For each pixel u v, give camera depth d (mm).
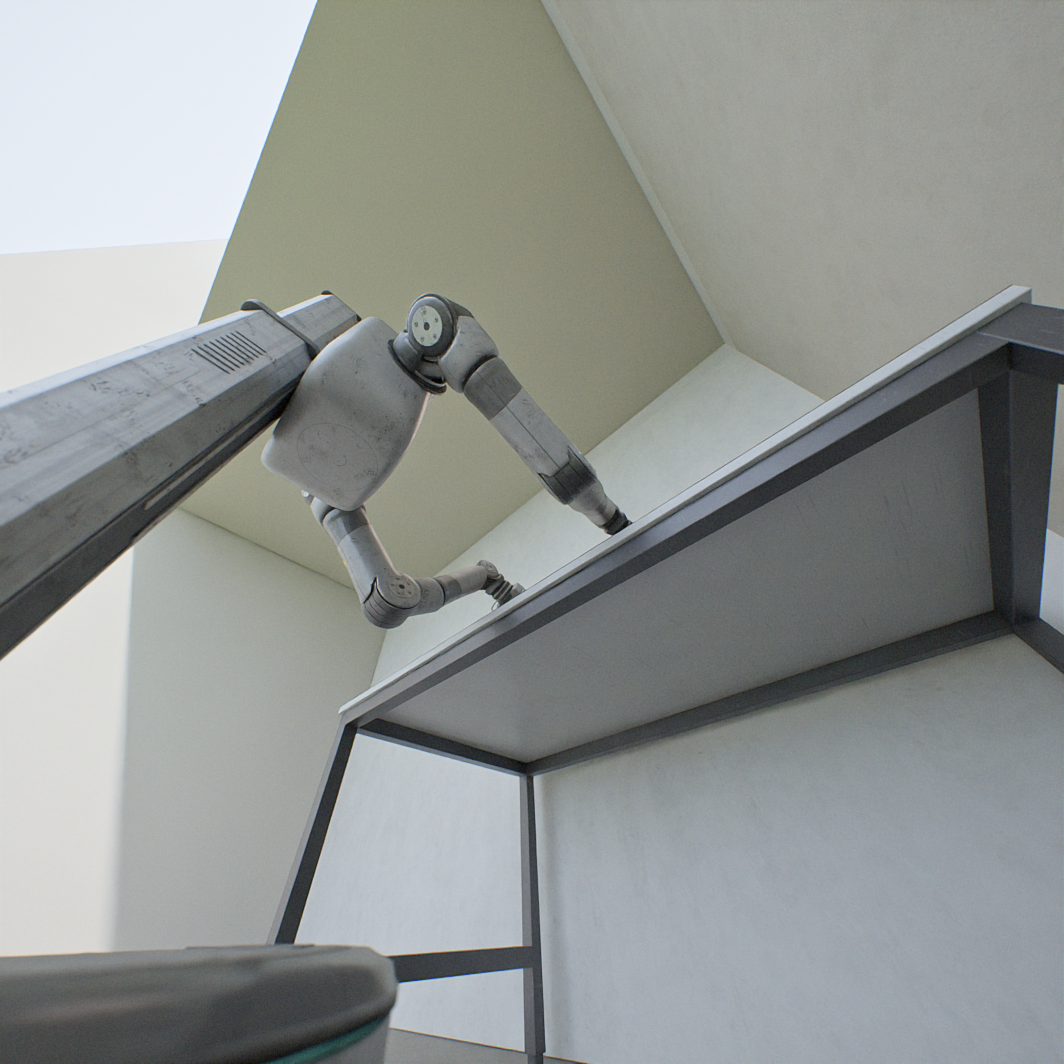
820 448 495
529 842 1337
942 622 877
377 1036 156
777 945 874
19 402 269
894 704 946
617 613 816
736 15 735
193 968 107
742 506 557
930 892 766
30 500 243
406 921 1688
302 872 852
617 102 1426
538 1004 1068
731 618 842
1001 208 560
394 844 2022
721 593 776
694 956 964
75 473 269
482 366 583
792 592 781
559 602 710
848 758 954
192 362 397
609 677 1026
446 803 1904
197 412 370
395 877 1884
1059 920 659
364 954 178
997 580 747
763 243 1186
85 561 300
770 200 1016
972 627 852
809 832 934
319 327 646
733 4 725
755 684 1081
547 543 2527
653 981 994
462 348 573
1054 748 752
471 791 1824
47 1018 78
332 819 2629
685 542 607
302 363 558
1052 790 729
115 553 347
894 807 858
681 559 701
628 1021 988
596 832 1301
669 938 1017
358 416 541
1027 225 545
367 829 2270
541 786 1557
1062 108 440
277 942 766
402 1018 1452
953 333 443
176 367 379
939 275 722
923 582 769
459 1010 1314
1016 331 405
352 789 2651
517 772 1473
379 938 1748
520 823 1400
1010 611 782
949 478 586
